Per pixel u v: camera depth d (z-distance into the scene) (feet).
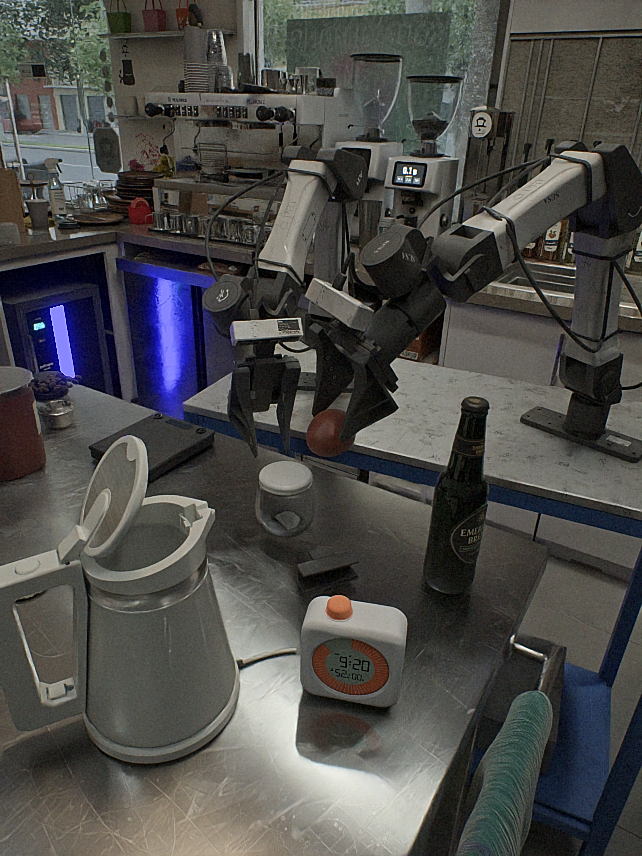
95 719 1.664
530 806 1.812
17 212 8.139
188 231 8.176
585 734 4.221
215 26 9.540
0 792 1.580
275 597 2.250
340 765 1.674
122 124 11.266
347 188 3.145
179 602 1.535
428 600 2.261
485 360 6.451
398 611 1.781
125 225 8.996
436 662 2.003
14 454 2.853
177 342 8.662
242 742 1.727
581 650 5.837
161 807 1.558
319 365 2.481
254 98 7.571
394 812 1.565
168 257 8.519
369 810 1.568
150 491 2.850
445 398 3.758
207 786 1.611
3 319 7.552
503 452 3.165
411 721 1.804
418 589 2.312
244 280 2.715
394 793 1.610
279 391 2.908
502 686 4.156
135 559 1.801
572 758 4.058
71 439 3.273
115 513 1.416
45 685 1.673
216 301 2.678
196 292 8.120
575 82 7.321
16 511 2.676
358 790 1.614
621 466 3.073
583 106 7.369
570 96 7.398
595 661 5.722
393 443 3.215
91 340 8.858
